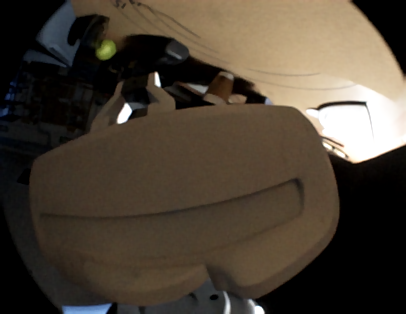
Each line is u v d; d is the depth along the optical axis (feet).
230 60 0.651
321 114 0.639
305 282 4.055
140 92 0.212
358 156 0.688
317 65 0.313
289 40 0.285
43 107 2.981
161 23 0.408
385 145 0.248
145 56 0.840
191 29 0.434
